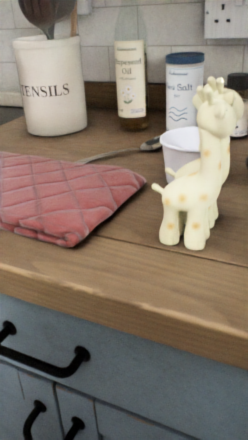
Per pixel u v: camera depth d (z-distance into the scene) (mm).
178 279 376
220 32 767
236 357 326
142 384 451
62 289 386
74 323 458
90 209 469
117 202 492
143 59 731
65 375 447
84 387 504
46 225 440
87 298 375
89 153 695
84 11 877
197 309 339
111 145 725
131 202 521
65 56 734
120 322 369
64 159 676
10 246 445
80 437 562
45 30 686
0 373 585
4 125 886
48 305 406
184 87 680
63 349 489
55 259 417
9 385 589
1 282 425
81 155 688
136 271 391
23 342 522
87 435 552
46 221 446
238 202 504
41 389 553
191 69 667
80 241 445
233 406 402
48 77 738
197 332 333
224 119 355
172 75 681
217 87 385
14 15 986
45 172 579
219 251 412
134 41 710
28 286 407
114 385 475
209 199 391
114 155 679
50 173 574
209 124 357
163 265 397
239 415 404
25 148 739
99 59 937
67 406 542
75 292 379
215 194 391
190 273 383
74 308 390
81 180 538
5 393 623
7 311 507
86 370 487
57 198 495
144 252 419
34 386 557
